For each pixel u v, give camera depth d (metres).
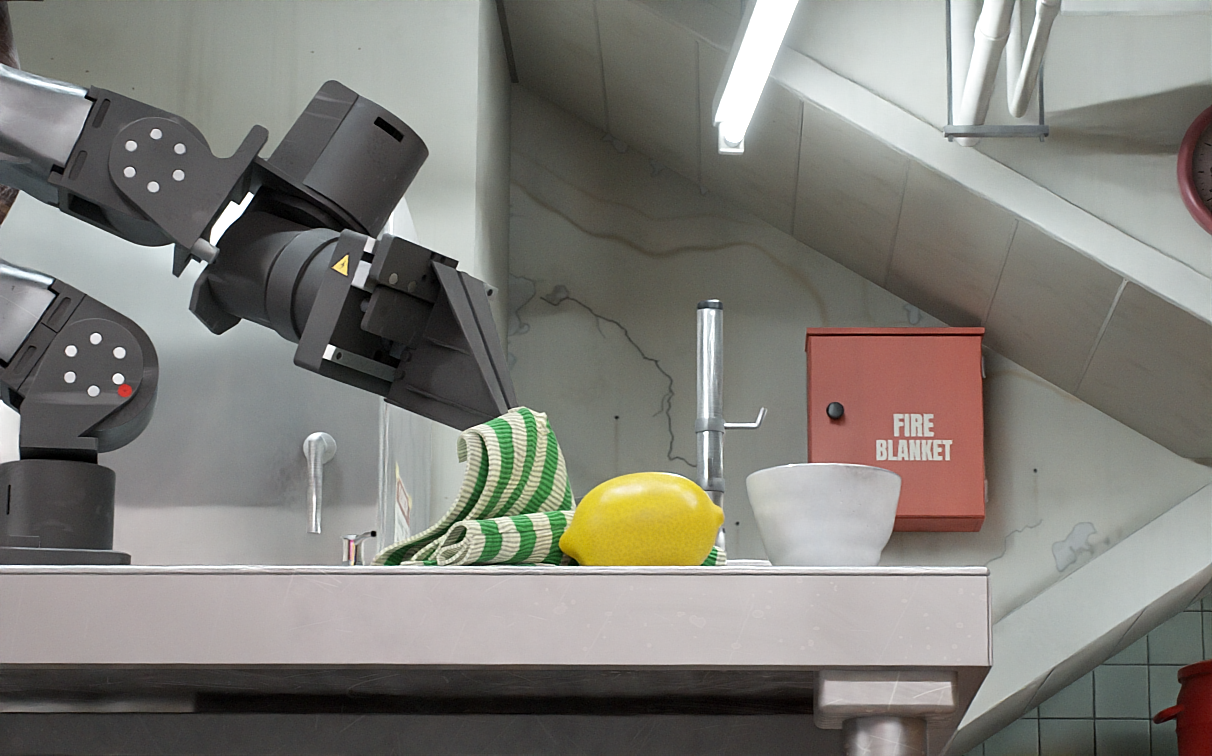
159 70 5.423
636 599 1.469
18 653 1.474
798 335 6.152
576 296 6.186
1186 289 5.249
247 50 5.425
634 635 1.465
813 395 5.970
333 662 1.468
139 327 1.661
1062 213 5.286
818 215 5.959
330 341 1.611
